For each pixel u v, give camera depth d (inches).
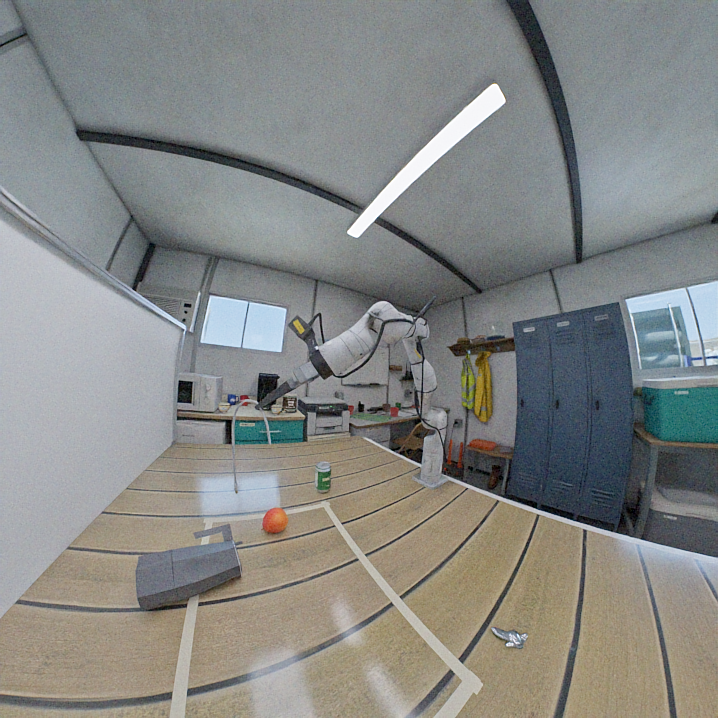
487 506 17.63
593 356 31.65
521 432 47.51
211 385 42.98
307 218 47.53
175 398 30.19
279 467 29.87
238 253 62.04
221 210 40.11
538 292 57.81
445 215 42.41
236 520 14.71
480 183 30.08
